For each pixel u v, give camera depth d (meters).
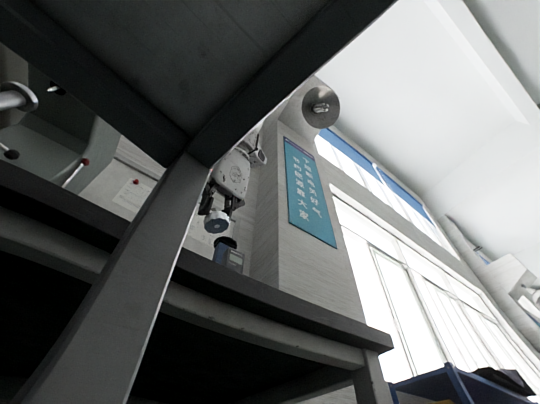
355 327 0.391
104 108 0.156
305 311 0.352
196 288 0.308
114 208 1.107
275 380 0.526
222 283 0.303
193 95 0.174
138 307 0.092
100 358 0.073
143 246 0.109
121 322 0.084
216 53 0.157
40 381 0.062
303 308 0.354
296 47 0.134
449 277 4.318
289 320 0.351
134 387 0.620
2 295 0.344
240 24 0.147
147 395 0.666
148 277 0.102
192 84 0.170
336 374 0.432
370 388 0.361
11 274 0.310
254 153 0.624
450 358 2.316
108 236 0.257
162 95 0.174
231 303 0.326
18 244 0.225
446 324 2.813
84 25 0.147
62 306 0.360
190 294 0.300
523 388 1.511
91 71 0.145
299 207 1.628
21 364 0.531
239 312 0.324
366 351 0.404
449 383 1.299
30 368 0.548
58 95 0.635
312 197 1.854
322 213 1.774
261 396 0.569
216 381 0.546
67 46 0.140
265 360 0.450
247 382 0.541
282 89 0.149
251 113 0.158
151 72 0.164
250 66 0.162
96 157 0.822
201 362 0.470
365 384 0.371
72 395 0.064
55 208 0.235
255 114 0.159
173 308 0.283
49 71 0.142
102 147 0.829
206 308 0.300
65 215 0.241
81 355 0.070
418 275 3.363
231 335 0.320
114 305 0.085
